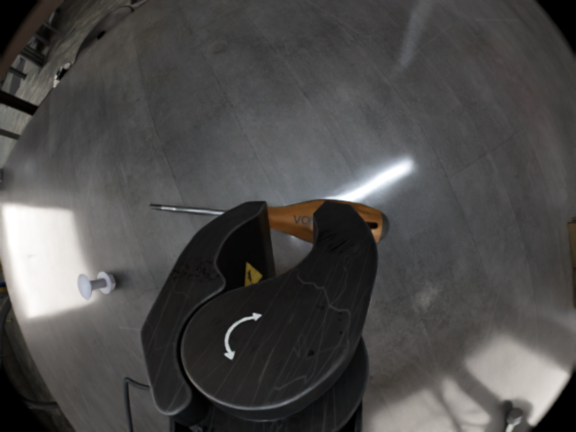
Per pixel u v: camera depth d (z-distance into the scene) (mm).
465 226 191
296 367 56
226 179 216
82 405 228
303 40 217
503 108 189
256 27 224
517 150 186
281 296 77
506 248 183
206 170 219
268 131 215
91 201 234
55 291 239
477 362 178
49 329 240
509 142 187
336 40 213
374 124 205
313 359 58
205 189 218
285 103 215
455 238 191
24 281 254
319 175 208
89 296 178
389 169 202
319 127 210
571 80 170
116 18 575
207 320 70
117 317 223
